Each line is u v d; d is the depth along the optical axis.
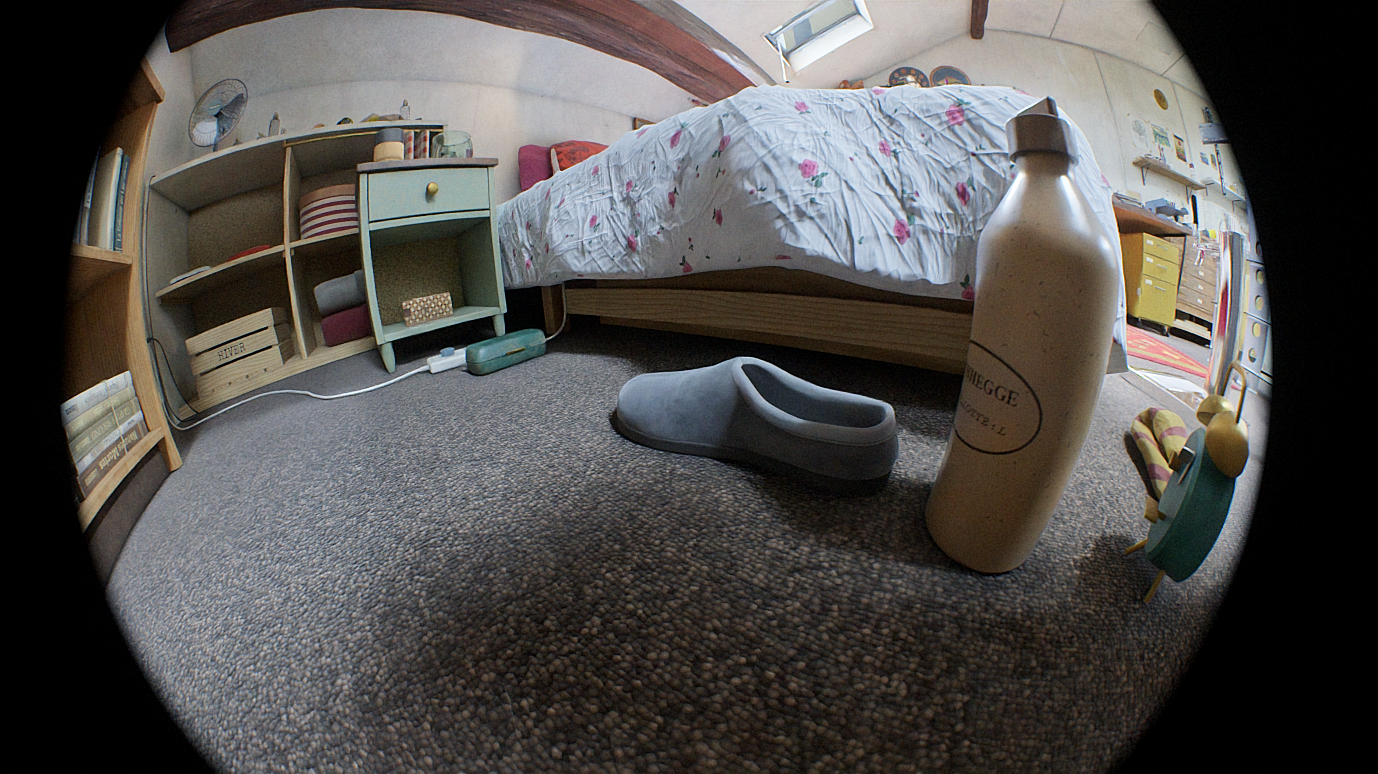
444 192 0.624
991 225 0.113
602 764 0.071
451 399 0.452
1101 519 0.098
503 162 1.492
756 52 1.658
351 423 0.371
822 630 0.126
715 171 0.346
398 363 0.694
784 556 0.179
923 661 0.091
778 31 1.628
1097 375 0.072
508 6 0.747
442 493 0.244
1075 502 0.128
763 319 0.500
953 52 1.427
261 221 0.638
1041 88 0.994
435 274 0.902
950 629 0.100
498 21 0.810
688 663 0.120
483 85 1.259
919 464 0.238
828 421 0.282
